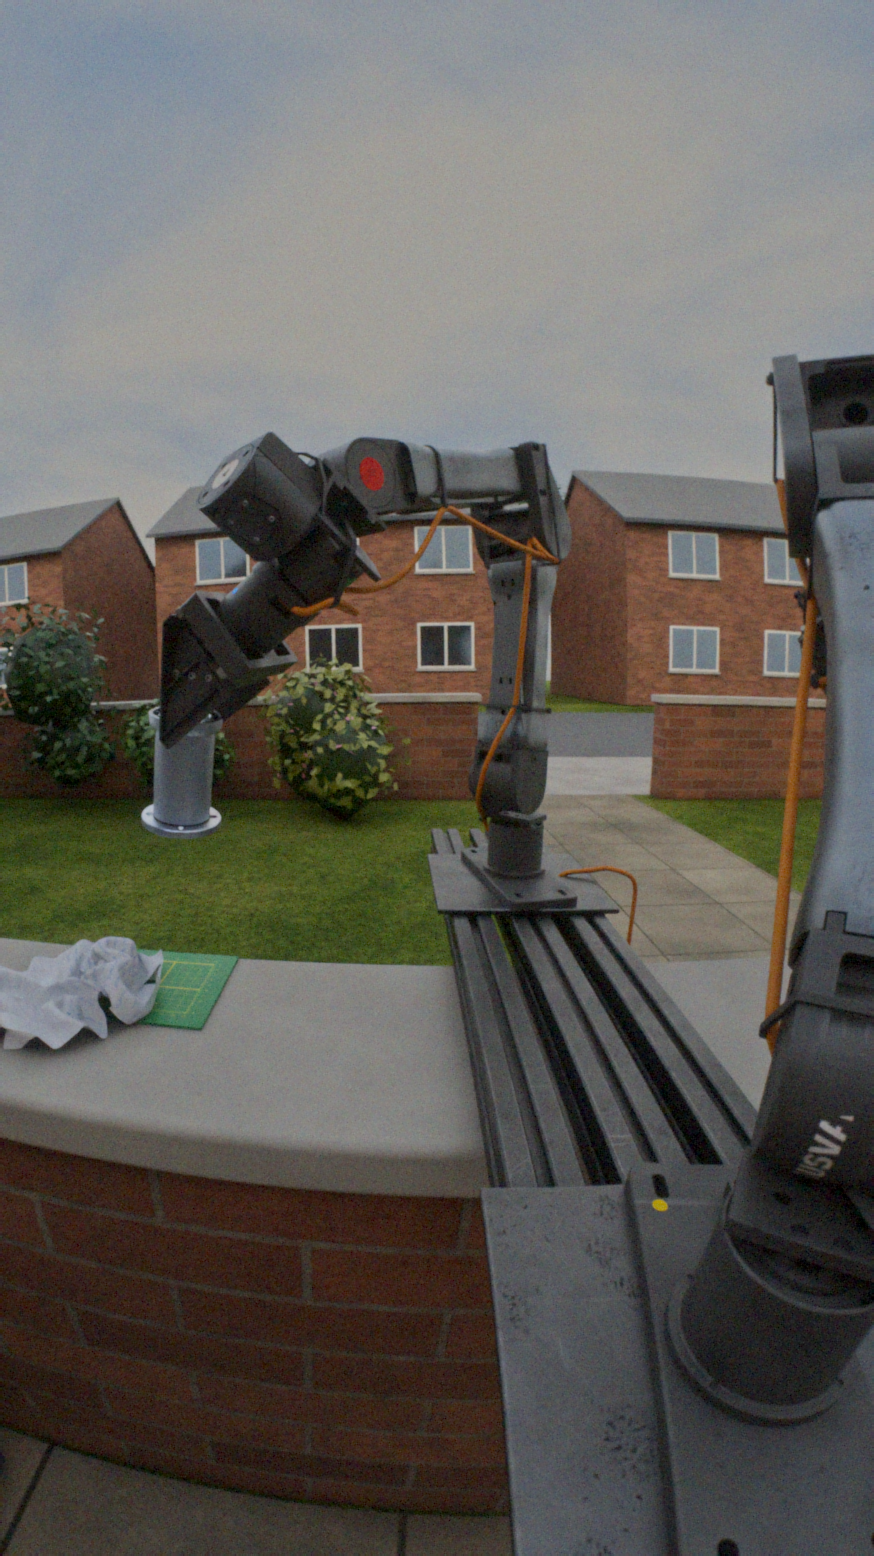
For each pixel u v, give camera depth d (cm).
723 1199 20.2
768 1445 10.2
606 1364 15.1
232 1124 36.3
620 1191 23.0
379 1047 44.2
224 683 53.3
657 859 274.6
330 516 43.3
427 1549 41.0
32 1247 44.2
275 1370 42.5
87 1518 44.6
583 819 358.9
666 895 229.0
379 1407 41.7
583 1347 16.0
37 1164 41.6
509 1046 37.6
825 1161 11.8
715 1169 21.9
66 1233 42.8
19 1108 38.1
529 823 61.3
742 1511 8.6
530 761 60.0
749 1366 11.6
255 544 40.0
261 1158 35.1
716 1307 13.1
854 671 16.6
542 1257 20.3
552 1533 10.1
